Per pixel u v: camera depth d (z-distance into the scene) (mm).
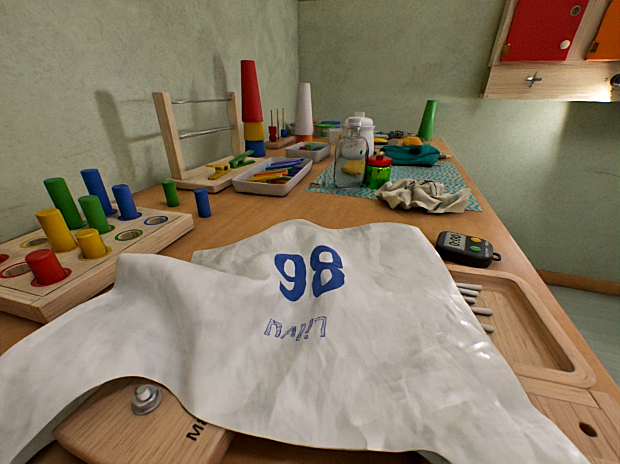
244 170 700
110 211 435
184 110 713
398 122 1373
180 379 188
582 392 183
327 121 1444
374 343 214
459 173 770
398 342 218
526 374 194
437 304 245
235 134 794
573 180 1261
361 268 303
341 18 1248
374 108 1377
